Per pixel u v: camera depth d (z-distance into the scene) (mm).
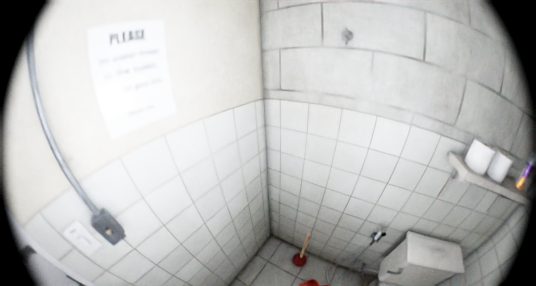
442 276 296
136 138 308
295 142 770
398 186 534
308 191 874
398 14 256
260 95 724
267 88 716
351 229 809
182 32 312
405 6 222
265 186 1031
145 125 323
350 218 777
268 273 1069
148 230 370
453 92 253
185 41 333
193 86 417
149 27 227
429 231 476
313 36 477
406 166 481
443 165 364
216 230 689
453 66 214
